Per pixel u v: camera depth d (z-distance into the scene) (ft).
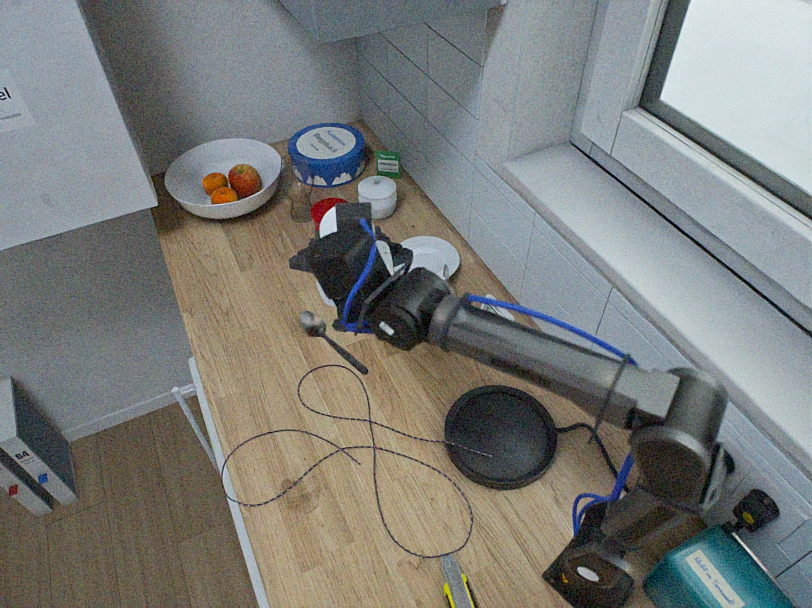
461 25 3.284
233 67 4.592
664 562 2.327
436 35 3.586
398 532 2.796
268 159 4.680
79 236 4.951
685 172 2.658
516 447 3.036
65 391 6.003
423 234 4.287
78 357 5.791
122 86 4.317
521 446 3.039
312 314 3.702
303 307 3.812
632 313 2.765
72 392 6.054
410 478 2.985
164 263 5.515
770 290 2.537
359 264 1.965
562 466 3.014
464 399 3.233
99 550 5.659
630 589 2.581
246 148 4.739
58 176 3.499
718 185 2.517
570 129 3.422
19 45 2.970
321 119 5.246
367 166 4.898
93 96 3.292
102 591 5.398
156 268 5.512
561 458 3.045
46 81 3.135
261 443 3.138
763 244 2.410
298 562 2.708
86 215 3.741
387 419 3.226
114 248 5.175
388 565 2.692
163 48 4.271
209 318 3.762
